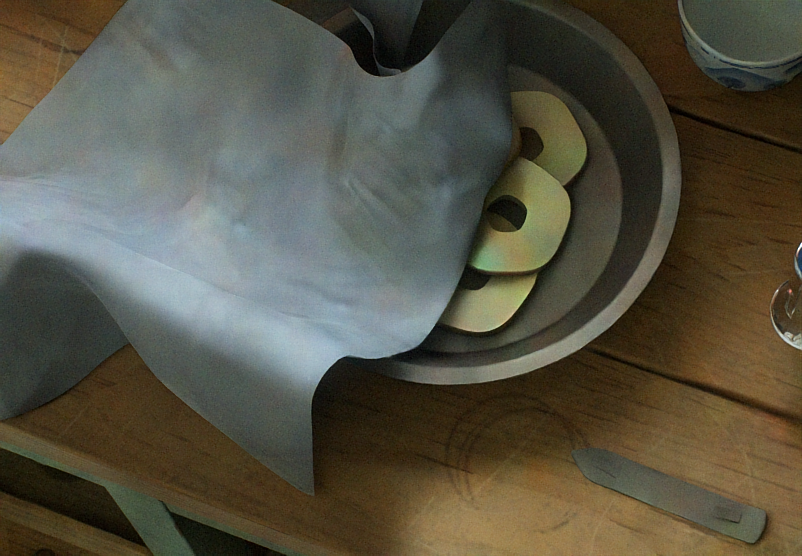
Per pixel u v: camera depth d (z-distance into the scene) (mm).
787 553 966
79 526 1702
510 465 991
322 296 1001
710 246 1037
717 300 1024
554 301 1025
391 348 971
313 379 904
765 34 1080
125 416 1010
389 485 989
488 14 1027
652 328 1019
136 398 1014
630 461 988
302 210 1027
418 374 975
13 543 1786
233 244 1007
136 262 944
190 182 1040
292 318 935
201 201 1029
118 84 1077
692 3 1068
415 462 994
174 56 1070
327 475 993
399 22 1069
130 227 1024
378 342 970
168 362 942
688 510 975
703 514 974
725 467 986
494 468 991
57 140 1077
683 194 1050
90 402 1014
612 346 1016
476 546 974
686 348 1014
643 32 1093
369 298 1012
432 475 990
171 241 1017
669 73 1082
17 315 984
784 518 974
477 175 1012
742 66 1017
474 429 1000
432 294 1009
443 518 981
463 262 1011
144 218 1032
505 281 1023
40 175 1056
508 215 1047
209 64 1056
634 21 1096
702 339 1015
